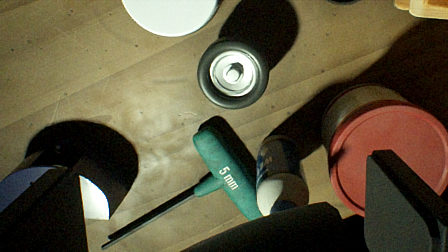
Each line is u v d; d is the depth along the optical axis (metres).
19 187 0.317
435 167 0.288
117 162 0.359
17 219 0.077
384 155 0.104
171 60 0.337
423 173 0.289
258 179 0.299
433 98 0.354
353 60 0.342
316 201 0.376
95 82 0.340
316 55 0.340
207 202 0.373
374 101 0.295
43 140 0.352
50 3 0.322
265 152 0.327
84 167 0.325
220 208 0.375
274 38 0.335
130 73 0.339
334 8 0.331
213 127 0.347
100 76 0.339
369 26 0.335
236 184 0.348
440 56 0.344
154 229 0.378
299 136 0.359
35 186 0.090
